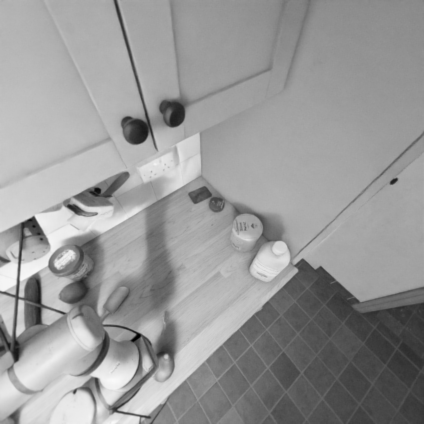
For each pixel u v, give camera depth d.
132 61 0.230
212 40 0.273
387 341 1.407
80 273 0.720
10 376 0.280
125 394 0.445
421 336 1.419
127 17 0.197
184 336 0.662
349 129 0.377
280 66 0.379
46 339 0.302
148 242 0.842
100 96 0.228
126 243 0.841
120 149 0.289
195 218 0.900
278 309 1.524
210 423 1.206
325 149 0.434
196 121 0.342
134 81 0.240
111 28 0.196
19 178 0.238
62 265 0.680
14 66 0.179
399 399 1.247
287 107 0.454
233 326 0.675
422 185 0.814
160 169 0.776
